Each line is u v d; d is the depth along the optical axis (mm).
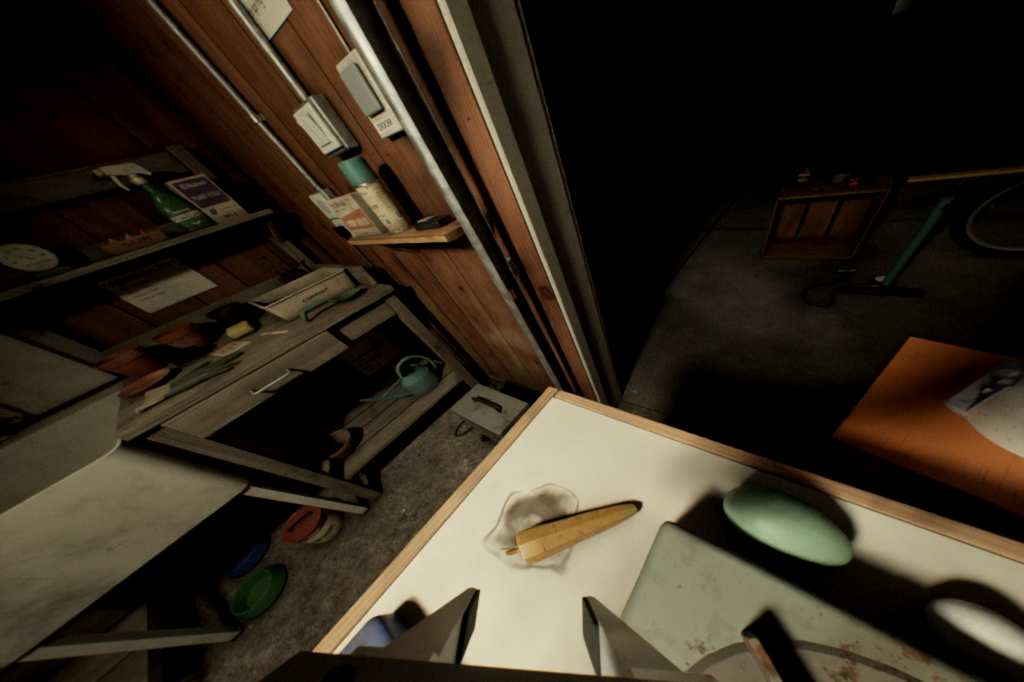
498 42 416
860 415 469
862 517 247
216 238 1053
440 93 435
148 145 895
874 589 214
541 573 273
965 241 1425
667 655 170
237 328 955
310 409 1362
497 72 428
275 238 1131
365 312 992
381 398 1243
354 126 582
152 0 566
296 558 1114
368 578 994
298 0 429
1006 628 167
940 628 179
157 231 844
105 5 671
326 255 1317
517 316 689
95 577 670
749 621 173
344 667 63
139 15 638
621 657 88
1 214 741
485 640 246
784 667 155
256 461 868
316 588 1011
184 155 917
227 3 497
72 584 646
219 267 1079
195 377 781
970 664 168
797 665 155
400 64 385
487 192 545
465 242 612
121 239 874
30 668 826
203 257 1043
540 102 503
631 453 342
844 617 165
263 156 876
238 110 743
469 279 848
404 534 1082
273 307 913
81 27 770
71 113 792
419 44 394
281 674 62
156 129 898
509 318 921
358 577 1005
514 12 421
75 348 867
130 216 907
